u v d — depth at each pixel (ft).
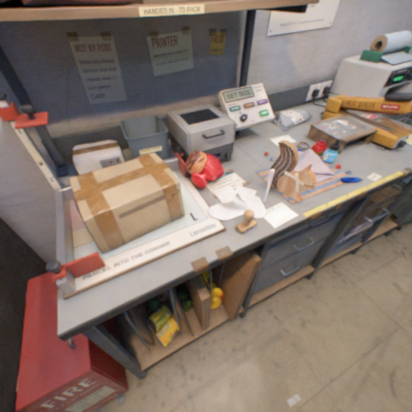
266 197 2.462
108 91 2.952
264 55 3.670
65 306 1.715
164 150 2.936
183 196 2.557
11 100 2.593
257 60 3.666
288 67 4.029
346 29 4.115
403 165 2.993
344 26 4.056
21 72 2.489
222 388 3.539
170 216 2.188
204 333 3.708
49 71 2.584
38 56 2.472
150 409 3.380
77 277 1.822
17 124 1.731
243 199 2.463
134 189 1.904
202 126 2.669
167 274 1.888
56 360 2.355
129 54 2.819
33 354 2.398
